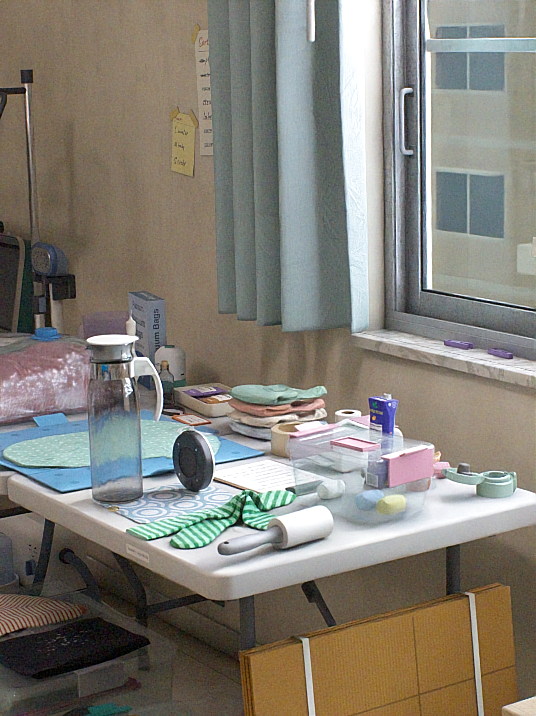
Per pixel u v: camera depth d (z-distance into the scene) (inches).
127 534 110.59
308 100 136.77
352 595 150.52
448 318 141.09
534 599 130.22
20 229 196.94
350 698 111.64
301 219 138.29
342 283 140.88
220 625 169.94
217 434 136.78
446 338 139.24
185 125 163.45
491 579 134.19
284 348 154.36
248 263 144.92
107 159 177.38
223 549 103.16
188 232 165.71
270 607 162.22
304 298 139.53
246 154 142.98
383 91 141.86
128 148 173.38
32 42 188.15
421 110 140.76
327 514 108.01
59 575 176.26
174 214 167.48
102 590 189.76
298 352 152.57
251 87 141.83
